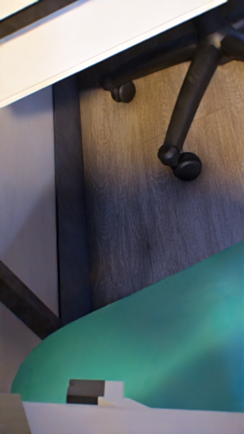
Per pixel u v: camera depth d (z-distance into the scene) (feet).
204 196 5.290
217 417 0.591
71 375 2.932
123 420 0.575
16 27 2.828
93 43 3.086
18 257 4.541
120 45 3.102
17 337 4.192
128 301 3.062
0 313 4.126
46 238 4.976
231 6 6.319
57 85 6.146
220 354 2.702
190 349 2.768
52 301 4.722
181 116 5.310
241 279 2.855
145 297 3.034
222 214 5.131
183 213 5.287
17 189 4.863
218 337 2.744
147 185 5.588
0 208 4.567
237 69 5.862
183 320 2.857
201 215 5.206
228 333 2.735
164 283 3.036
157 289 3.032
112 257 5.345
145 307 2.997
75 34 3.053
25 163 5.114
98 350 2.955
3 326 4.105
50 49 3.090
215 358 2.702
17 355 4.122
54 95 6.013
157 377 2.762
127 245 5.346
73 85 6.493
